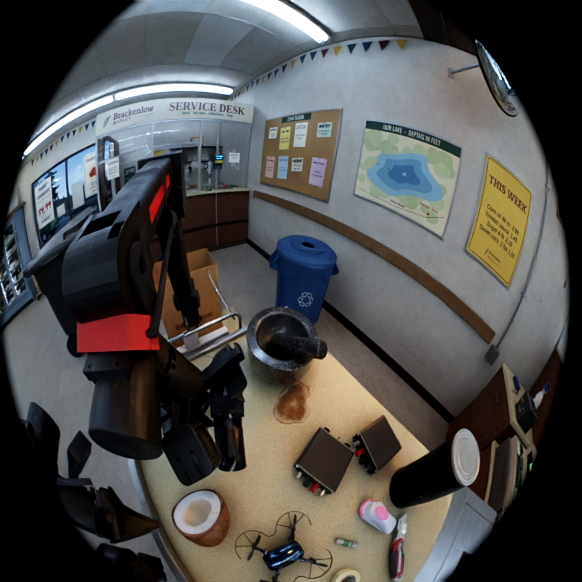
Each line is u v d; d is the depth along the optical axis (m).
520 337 0.364
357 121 1.147
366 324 1.705
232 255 2.901
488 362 0.637
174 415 0.126
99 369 0.062
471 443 0.118
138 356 0.097
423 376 1.237
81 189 1.490
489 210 0.516
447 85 0.366
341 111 1.203
